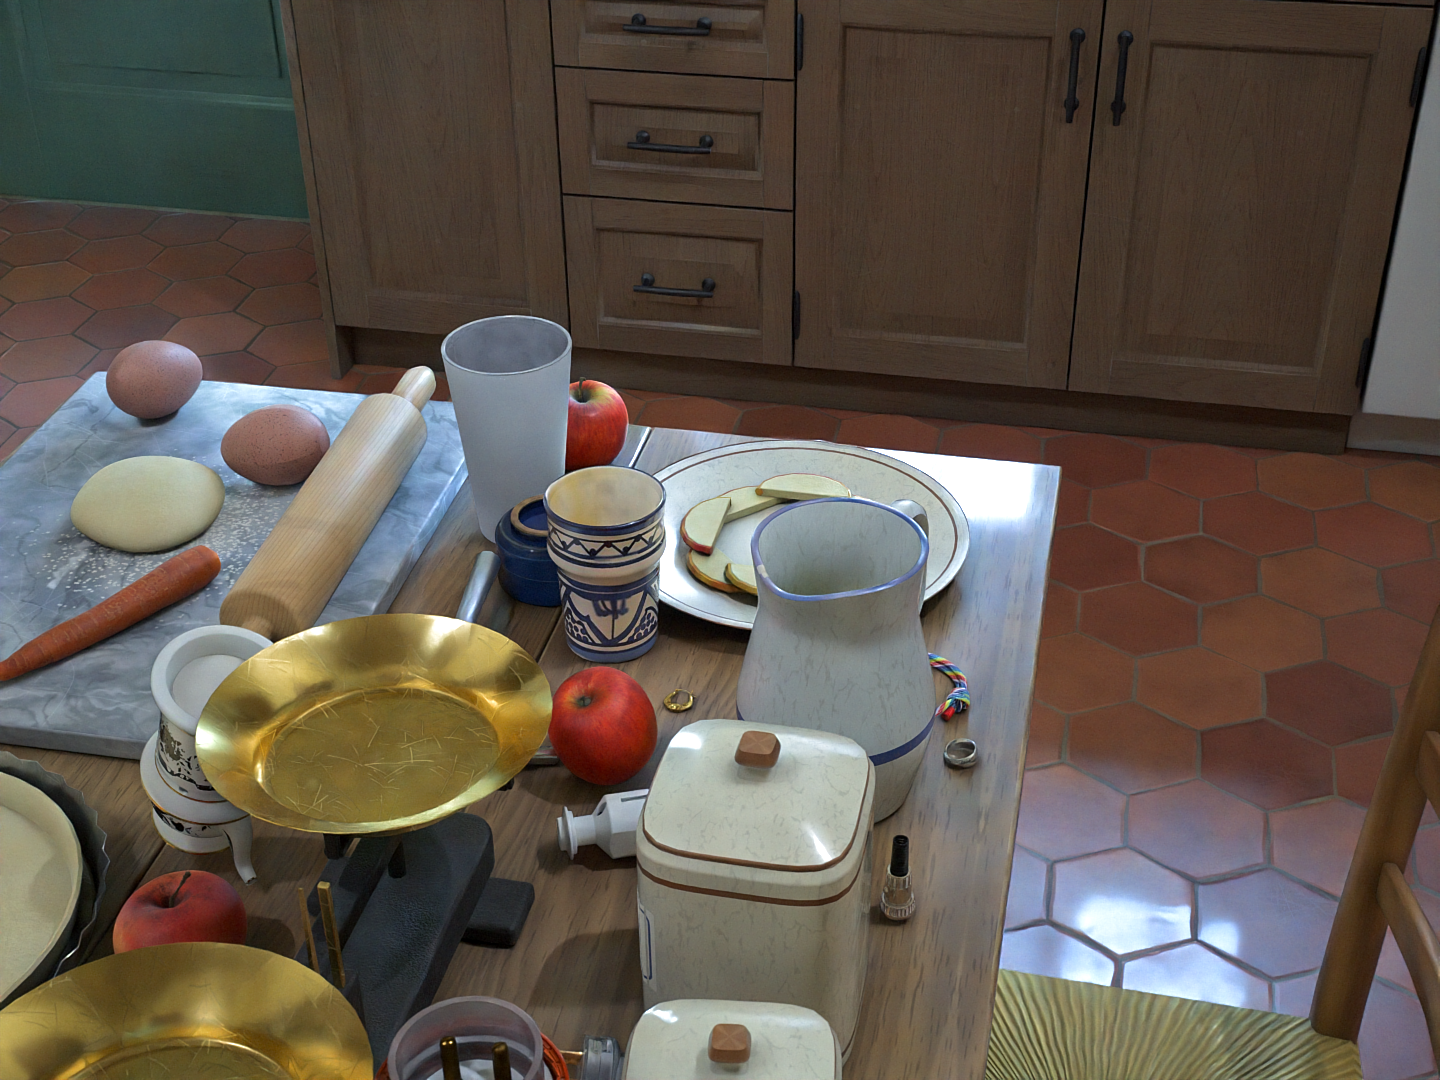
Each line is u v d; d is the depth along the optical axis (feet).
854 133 9.133
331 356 10.428
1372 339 9.225
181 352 4.872
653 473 4.632
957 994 3.300
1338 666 8.209
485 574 4.210
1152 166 8.910
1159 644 8.357
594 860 3.594
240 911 3.311
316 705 3.318
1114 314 9.323
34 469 4.710
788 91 9.071
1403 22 8.317
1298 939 6.860
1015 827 3.667
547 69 9.271
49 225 12.303
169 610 4.196
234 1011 2.674
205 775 3.027
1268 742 7.787
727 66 9.070
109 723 3.865
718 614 4.154
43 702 3.926
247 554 4.379
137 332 11.014
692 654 4.134
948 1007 3.276
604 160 9.491
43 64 12.142
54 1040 2.625
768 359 9.862
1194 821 7.392
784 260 9.544
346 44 9.454
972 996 3.296
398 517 4.503
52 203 12.602
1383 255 8.884
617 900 3.504
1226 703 8.004
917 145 9.082
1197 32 8.524
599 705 3.669
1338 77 8.508
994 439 9.866
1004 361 9.584
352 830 2.930
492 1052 2.544
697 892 2.942
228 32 11.725
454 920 3.305
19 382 10.521
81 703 3.921
